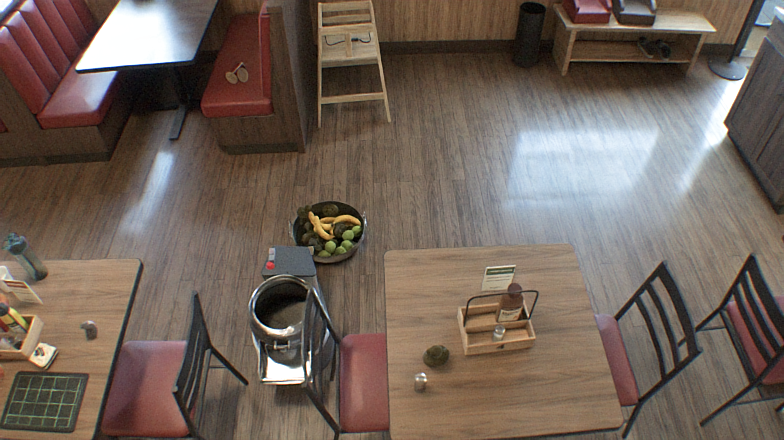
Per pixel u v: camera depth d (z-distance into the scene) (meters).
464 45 4.332
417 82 4.117
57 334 1.862
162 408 1.982
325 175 3.458
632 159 3.550
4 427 1.613
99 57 3.096
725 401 2.423
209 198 3.333
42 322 1.882
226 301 2.838
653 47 4.123
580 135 3.709
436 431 1.650
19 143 3.374
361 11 4.073
